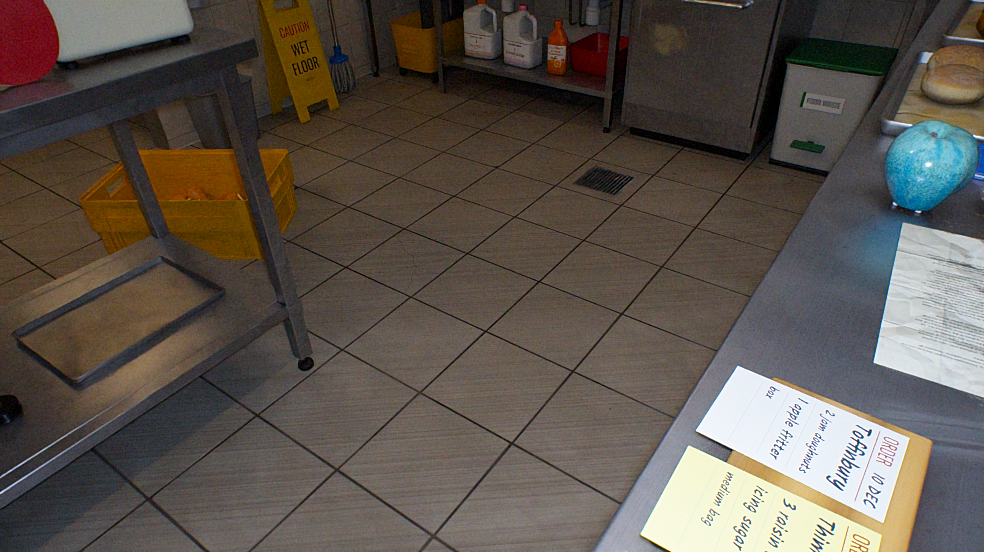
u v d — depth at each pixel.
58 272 2.212
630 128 3.003
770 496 0.376
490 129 3.110
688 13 2.520
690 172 2.686
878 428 0.415
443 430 1.598
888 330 0.524
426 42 3.495
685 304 1.977
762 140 2.918
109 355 1.501
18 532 1.407
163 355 1.499
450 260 2.206
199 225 2.158
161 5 1.199
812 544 0.352
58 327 1.590
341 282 2.120
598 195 2.549
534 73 3.155
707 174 2.667
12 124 0.995
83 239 2.382
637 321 1.917
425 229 2.376
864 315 0.541
